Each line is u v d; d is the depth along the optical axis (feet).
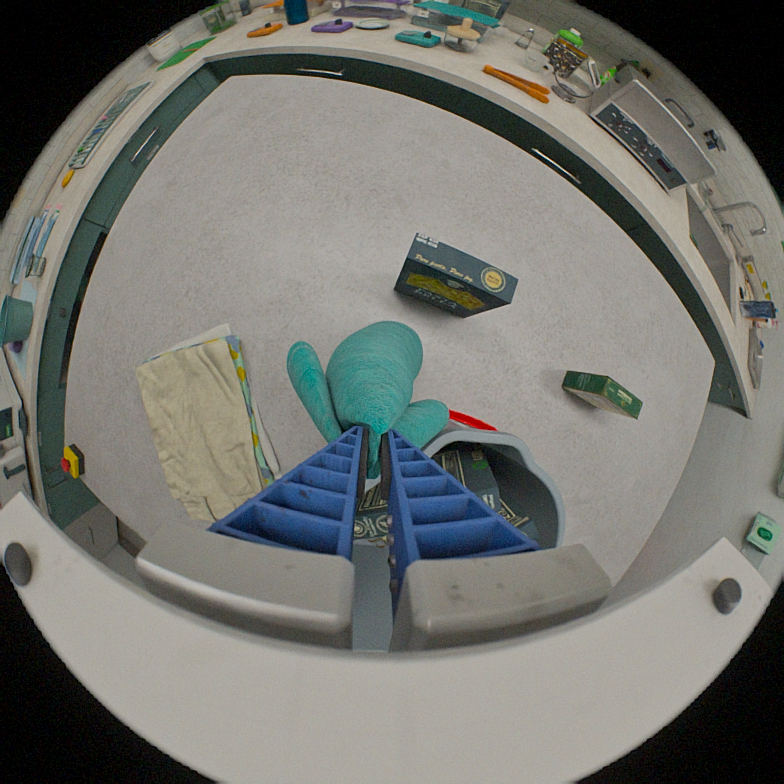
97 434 1.562
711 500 2.505
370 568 1.615
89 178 0.910
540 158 1.820
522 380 1.790
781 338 1.254
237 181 1.446
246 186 1.462
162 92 0.842
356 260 1.610
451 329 1.710
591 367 1.828
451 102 1.597
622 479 2.006
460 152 1.546
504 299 1.087
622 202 1.666
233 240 1.515
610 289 1.765
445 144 1.529
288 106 1.363
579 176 1.743
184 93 1.171
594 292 1.757
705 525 2.403
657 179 1.379
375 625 1.185
